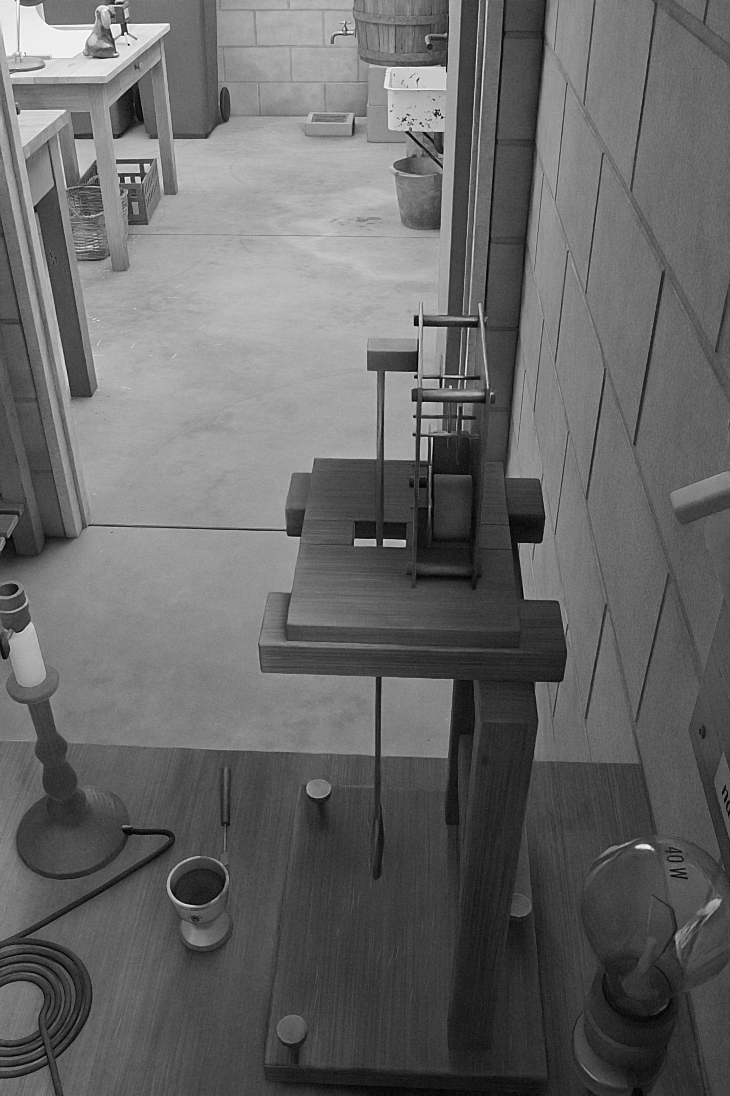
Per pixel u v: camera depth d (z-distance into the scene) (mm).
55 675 804
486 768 539
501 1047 717
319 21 5849
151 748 996
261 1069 741
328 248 4335
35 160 2715
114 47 3922
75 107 3767
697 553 810
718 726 666
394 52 5406
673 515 888
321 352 3522
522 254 2146
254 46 5949
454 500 530
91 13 5355
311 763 981
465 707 791
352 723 2120
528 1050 715
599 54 1295
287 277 4074
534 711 522
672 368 903
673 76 913
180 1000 785
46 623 2376
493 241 2135
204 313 3793
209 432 3084
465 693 783
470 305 2220
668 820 867
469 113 2098
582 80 1425
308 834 869
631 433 1063
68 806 874
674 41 910
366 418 3150
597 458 1260
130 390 3304
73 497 2604
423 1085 713
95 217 4109
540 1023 732
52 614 2402
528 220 2094
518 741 525
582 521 1352
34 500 2543
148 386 3326
